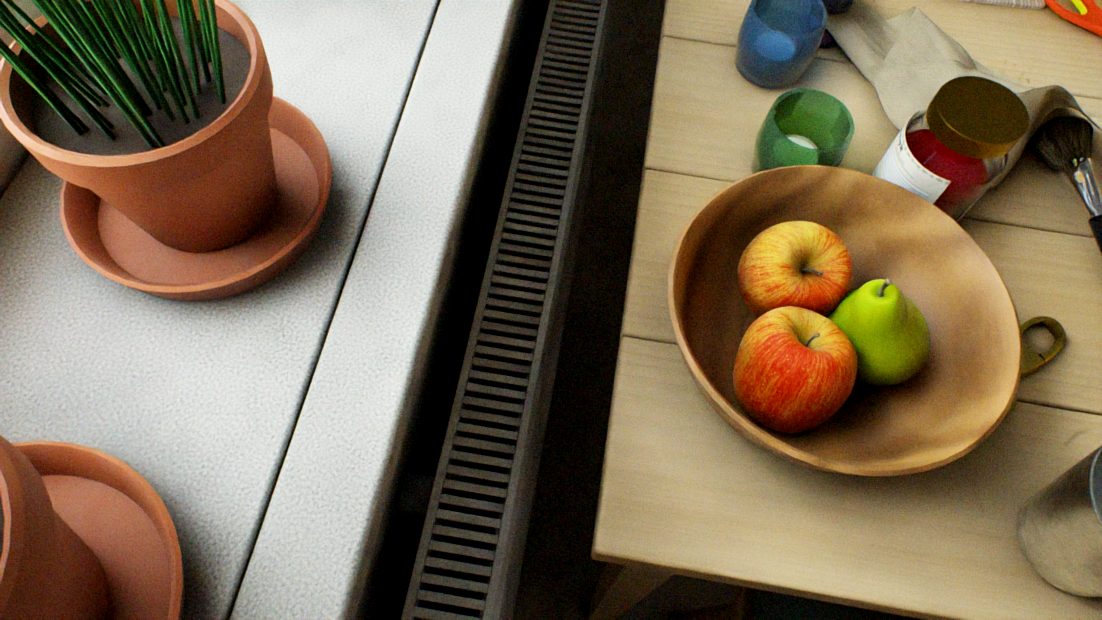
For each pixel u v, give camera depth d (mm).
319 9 458
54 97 289
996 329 511
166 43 304
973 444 460
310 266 374
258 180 347
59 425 331
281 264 361
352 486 324
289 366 349
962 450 457
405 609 518
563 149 788
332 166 403
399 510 591
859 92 698
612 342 1391
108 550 303
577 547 1216
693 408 544
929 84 685
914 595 491
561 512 1241
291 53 440
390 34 451
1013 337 497
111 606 294
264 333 356
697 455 527
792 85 698
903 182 584
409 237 385
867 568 497
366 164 405
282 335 356
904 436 512
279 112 399
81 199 369
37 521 222
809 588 490
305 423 336
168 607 294
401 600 692
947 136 539
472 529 569
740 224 571
